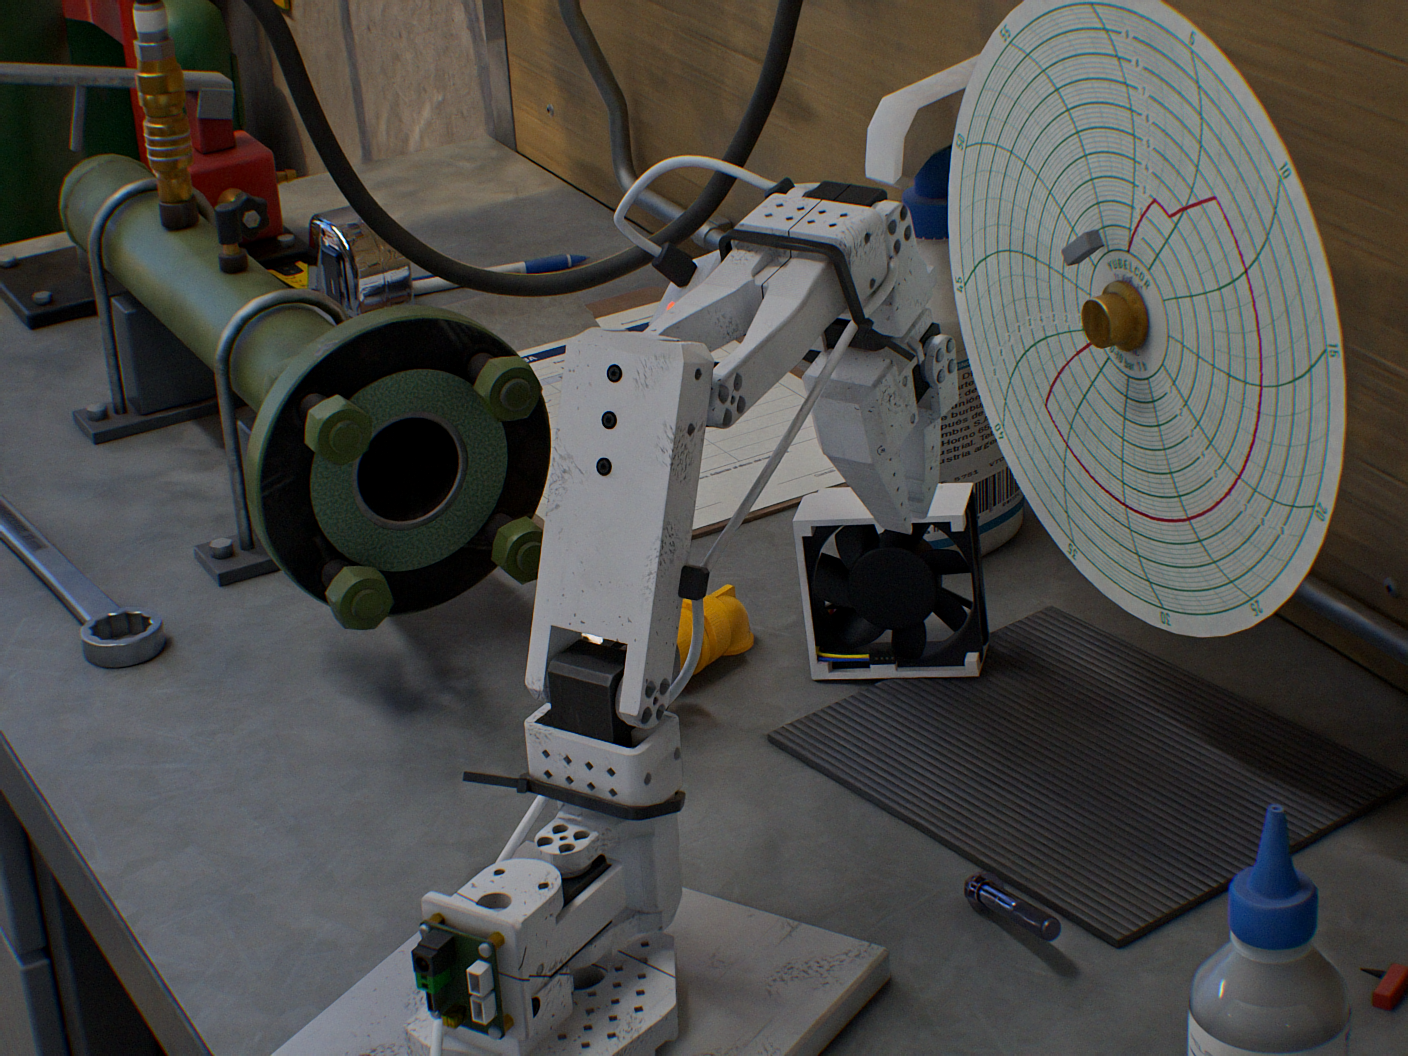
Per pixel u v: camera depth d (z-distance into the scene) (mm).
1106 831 1222
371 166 2099
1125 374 1211
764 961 1132
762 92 1575
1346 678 1335
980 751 1288
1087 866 1198
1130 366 1206
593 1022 1077
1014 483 1469
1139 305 1183
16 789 1357
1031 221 1246
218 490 1604
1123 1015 1111
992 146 1259
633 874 1104
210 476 1621
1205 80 1107
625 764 1066
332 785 1306
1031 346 1273
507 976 1036
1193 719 1301
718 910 1166
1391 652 1286
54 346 1817
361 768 1318
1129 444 1223
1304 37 1260
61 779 1326
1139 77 1146
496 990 1030
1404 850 1202
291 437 1322
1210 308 1144
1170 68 1125
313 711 1369
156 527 1565
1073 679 1341
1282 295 1099
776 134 1732
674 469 1048
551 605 1076
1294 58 1270
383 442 1396
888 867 1216
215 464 1636
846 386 1195
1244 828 1217
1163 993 1122
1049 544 1479
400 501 1388
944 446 1424
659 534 1049
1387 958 1134
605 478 1060
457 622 1442
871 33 1598
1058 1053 1092
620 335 1059
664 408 1045
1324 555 1347
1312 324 1087
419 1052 1078
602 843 1084
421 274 1891
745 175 1190
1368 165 1244
